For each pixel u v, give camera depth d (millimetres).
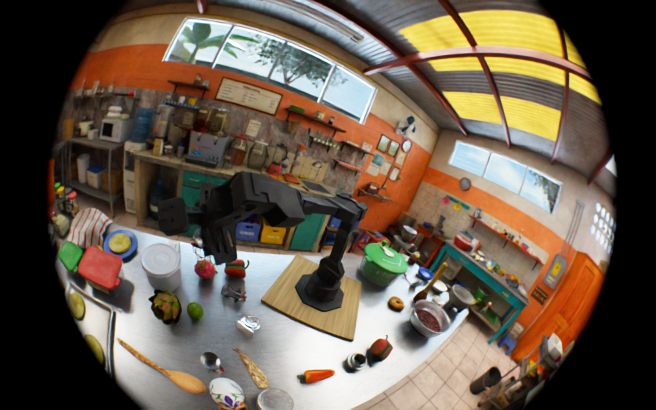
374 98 2570
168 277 340
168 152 1332
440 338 561
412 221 3461
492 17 405
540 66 402
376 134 2867
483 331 1536
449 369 965
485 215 2475
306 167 2572
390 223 3999
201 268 451
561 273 778
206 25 1904
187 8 763
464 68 1313
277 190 261
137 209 1186
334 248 606
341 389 303
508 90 1079
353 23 1276
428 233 2985
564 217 995
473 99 1784
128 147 1031
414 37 1263
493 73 1046
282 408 162
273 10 1288
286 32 1623
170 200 185
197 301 403
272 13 1354
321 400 255
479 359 1009
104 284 137
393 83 2578
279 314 521
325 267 650
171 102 1265
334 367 380
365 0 942
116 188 1046
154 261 334
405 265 867
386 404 650
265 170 2211
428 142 3517
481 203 2583
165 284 332
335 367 381
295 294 626
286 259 830
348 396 280
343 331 524
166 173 1687
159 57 975
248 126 2001
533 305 1118
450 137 3320
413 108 2974
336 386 312
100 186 854
